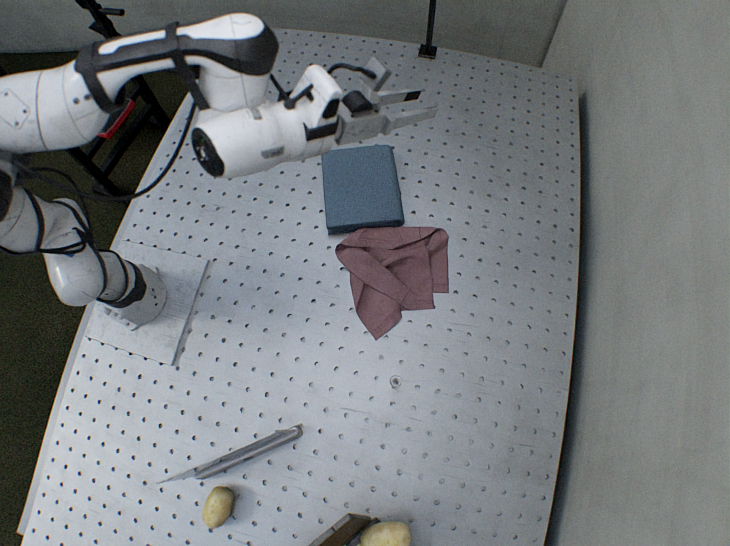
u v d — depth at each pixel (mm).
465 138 1270
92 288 744
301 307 1091
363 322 1067
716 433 508
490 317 1074
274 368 1036
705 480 500
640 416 736
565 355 1029
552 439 957
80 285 720
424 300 1088
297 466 952
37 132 437
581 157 1397
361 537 797
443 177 1221
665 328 722
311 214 1186
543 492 913
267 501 922
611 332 953
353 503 920
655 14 883
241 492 930
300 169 1241
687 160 723
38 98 420
